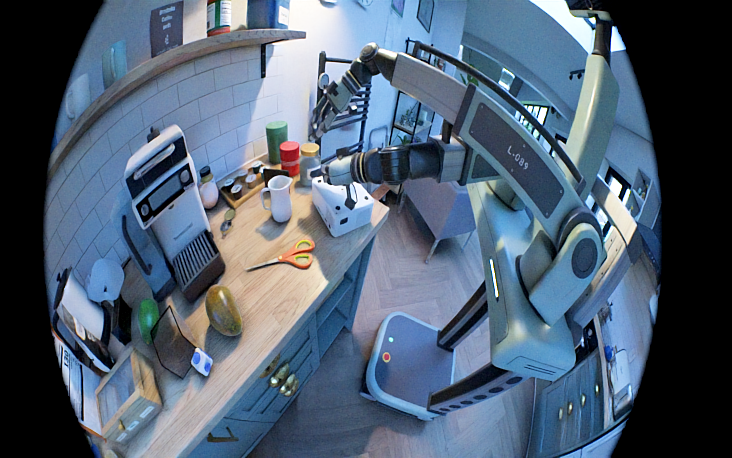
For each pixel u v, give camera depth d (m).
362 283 0.900
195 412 0.180
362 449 0.775
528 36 0.923
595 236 0.079
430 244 1.946
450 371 0.884
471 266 1.827
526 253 0.245
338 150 0.414
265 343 0.311
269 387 0.473
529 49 1.164
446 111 0.278
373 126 1.584
